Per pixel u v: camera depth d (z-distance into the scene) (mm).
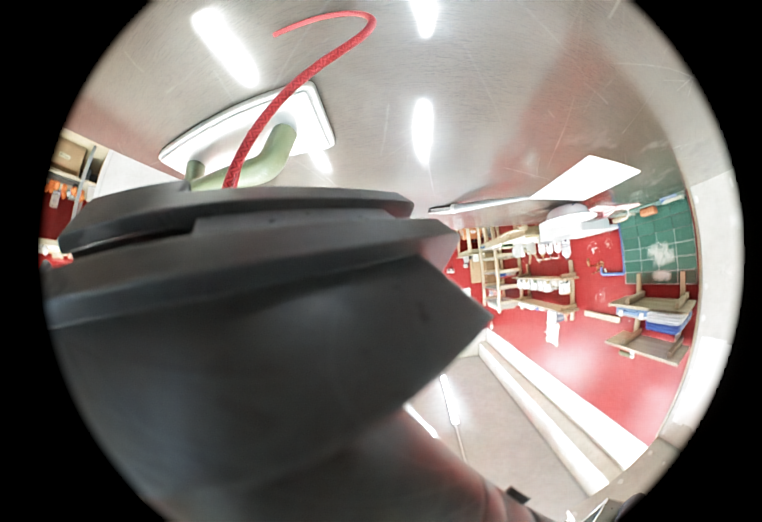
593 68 61
